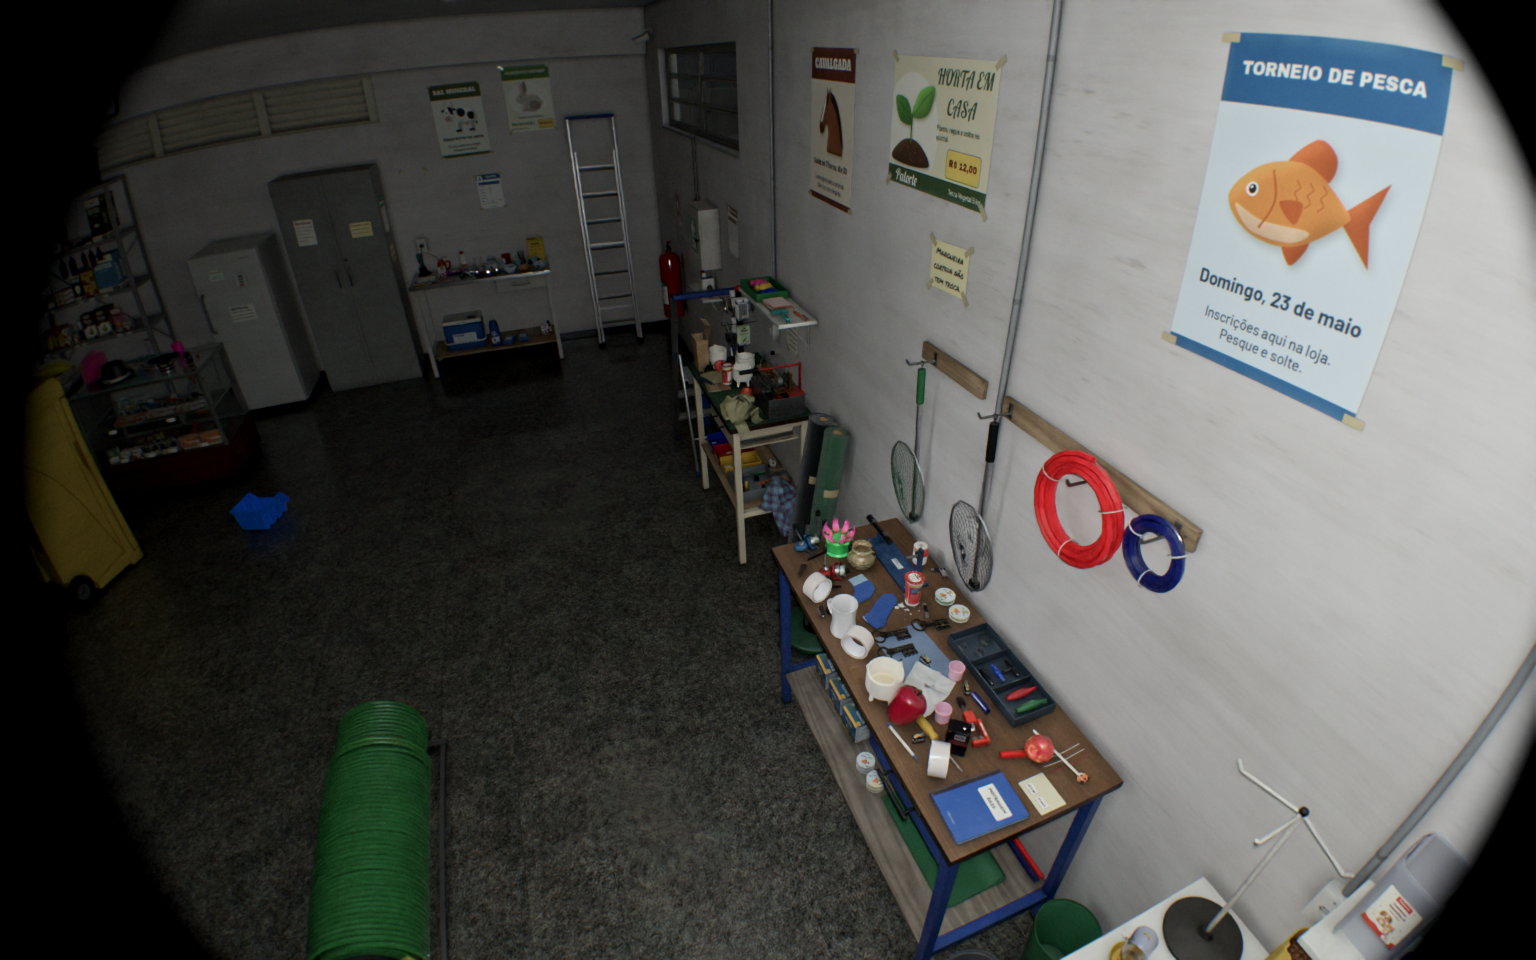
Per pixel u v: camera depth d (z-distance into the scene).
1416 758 1.016
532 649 3.283
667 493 4.449
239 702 2.911
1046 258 1.705
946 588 2.385
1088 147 1.494
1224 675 1.411
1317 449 1.133
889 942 2.158
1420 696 1.005
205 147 4.822
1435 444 0.937
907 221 2.298
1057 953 2.100
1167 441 1.458
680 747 2.825
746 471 3.944
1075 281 1.626
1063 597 1.901
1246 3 1.060
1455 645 0.940
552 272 6.420
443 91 5.339
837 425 3.248
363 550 3.914
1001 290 1.901
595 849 2.431
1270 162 1.102
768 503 3.704
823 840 2.478
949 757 1.815
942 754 1.737
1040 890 2.113
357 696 2.993
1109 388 1.592
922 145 2.117
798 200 3.165
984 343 2.025
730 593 3.634
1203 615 1.444
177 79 4.397
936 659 2.131
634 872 2.361
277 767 2.636
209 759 2.629
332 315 5.485
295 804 2.498
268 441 5.044
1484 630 0.892
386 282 5.535
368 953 1.744
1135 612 1.643
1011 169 1.756
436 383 5.926
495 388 5.827
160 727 2.735
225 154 4.899
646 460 4.805
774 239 3.555
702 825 2.526
